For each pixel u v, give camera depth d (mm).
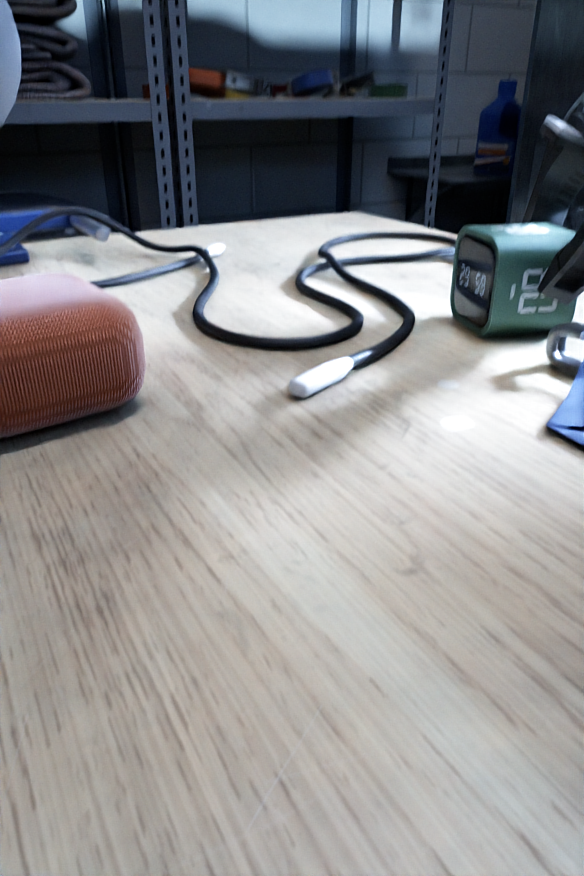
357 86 1961
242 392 337
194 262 583
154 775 148
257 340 390
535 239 386
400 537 227
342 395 333
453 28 2351
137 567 213
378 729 159
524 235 389
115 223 608
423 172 2370
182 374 358
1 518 237
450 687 170
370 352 367
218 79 1677
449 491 253
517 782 146
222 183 2176
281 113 1668
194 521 236
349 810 141
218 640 184
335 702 166
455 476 263
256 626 189
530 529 231
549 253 385
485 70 2484
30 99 1455
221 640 184
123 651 181
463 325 433
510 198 1908
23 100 1455
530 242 385
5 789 145
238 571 211
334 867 130
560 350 366
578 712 163
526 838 135
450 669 175
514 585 205
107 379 295
